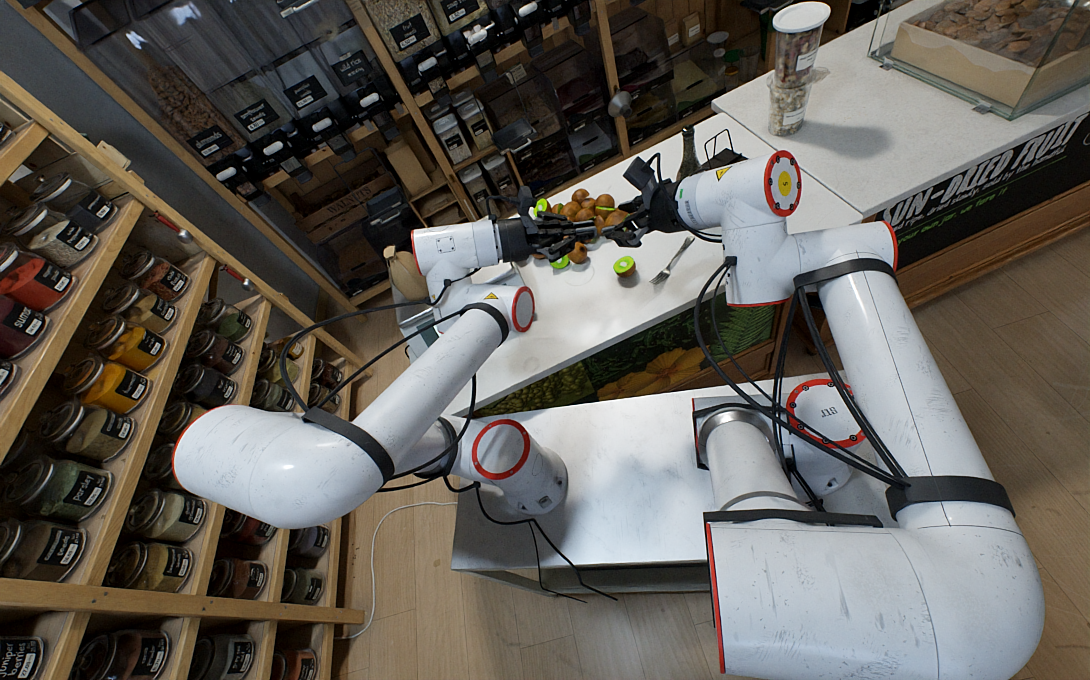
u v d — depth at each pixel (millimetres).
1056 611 1172
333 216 2353
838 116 1214
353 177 2436
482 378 1097
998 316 1601
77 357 1289
